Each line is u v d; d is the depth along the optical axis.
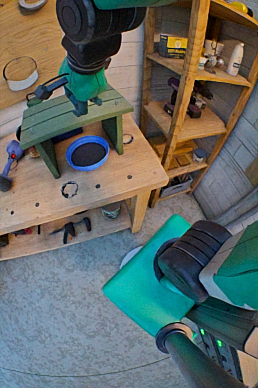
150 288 0.309
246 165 0.780
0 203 0.517
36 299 1.023
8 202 0.519
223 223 1.141
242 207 0.894
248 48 0.405
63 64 0.192
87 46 0.120
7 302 0.965
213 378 0.064
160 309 0.282
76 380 0.606
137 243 1.302
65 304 1.024
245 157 0.770
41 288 1.081
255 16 0.225
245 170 0.799
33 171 0.592
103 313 0.998
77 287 1.108
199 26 0.260
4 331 0.787
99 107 0.433
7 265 1.159
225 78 0.454
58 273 1.163
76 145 0.639
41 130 0.390
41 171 0.590
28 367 0.605
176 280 0.215
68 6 0.065
